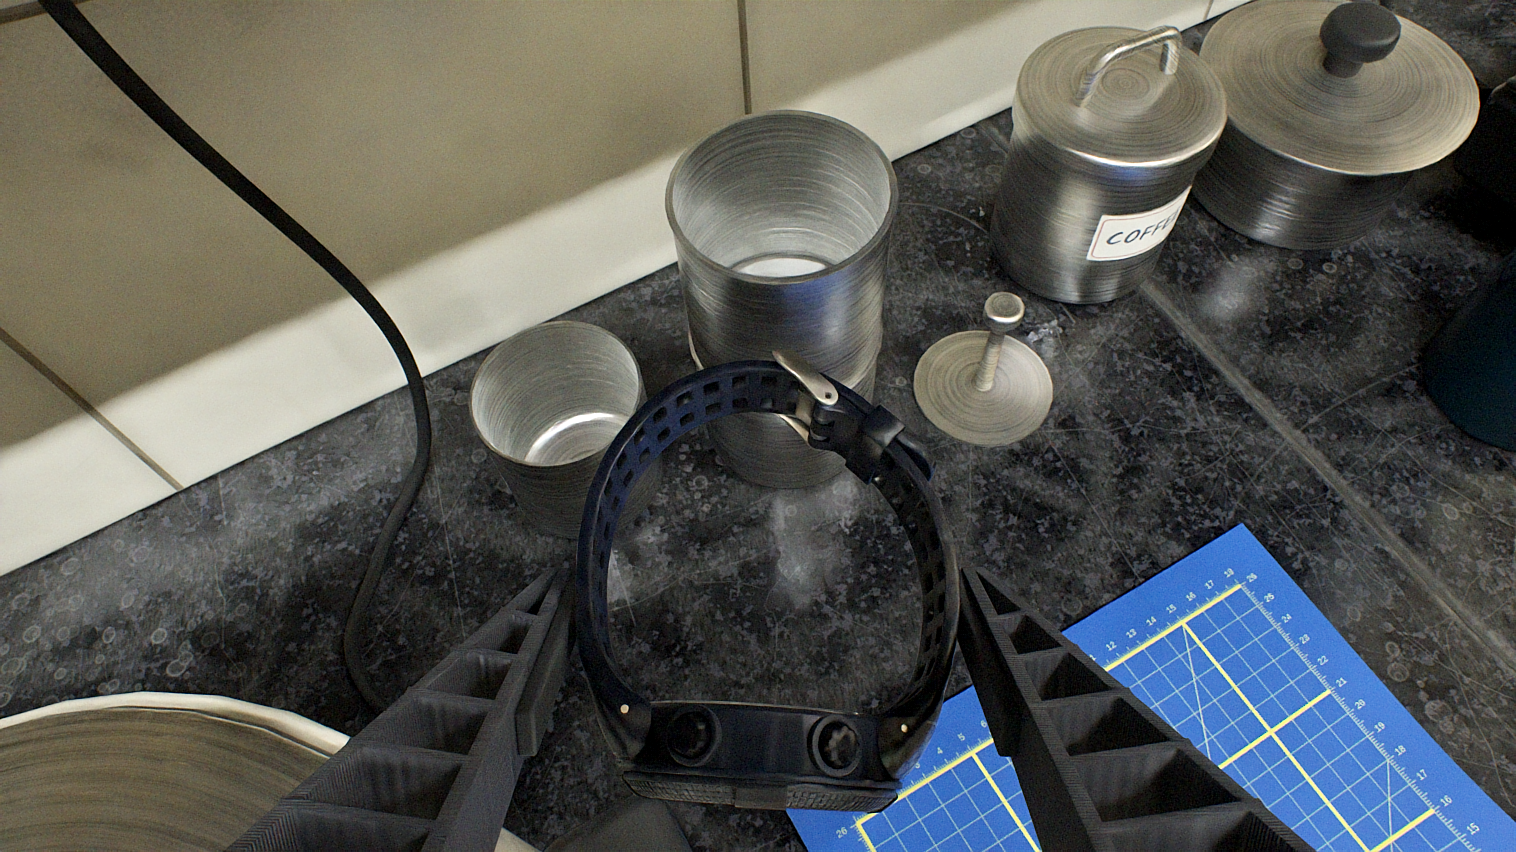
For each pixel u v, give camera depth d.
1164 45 0.395
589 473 0.370
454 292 0.437
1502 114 0.453
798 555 0.413
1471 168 0.475
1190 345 0.456
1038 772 0.093
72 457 0.398
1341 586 0.394
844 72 0.455
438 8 0.333
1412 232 0.483
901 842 0.352
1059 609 0.396
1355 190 0.437
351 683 0.396
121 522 0.439
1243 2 0.574
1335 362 0.447
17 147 0.297
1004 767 0.364
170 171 0.328
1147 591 0.395
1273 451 0.426
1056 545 0.410
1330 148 0.422
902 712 0.111
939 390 0.448
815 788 0.104
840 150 0.344
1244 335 0.457
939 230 0.499
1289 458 0.424
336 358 0.432
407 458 0.448
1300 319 0.460
